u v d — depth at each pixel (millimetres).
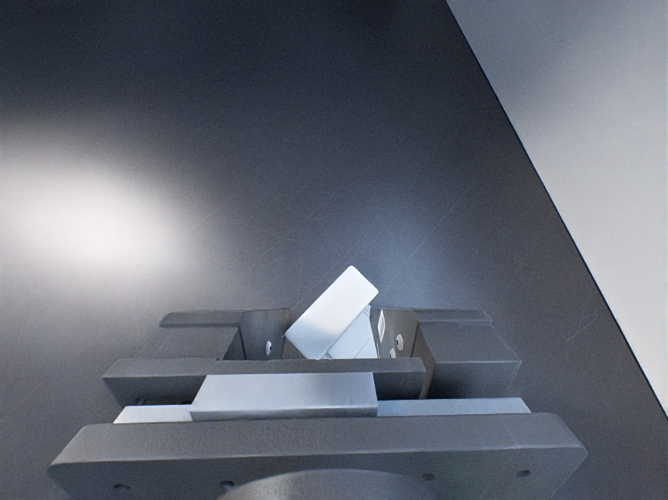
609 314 241
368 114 330
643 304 217
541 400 209
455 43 402
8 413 189
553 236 271
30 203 257
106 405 194
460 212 278
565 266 258
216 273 238
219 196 271
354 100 339
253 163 290
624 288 229
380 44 391
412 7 437
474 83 365
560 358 223
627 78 211
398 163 300
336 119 324
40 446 182
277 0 426
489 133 327
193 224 257
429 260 253
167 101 322
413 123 328
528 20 295
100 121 304
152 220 256
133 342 212
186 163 286
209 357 60
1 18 371
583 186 254
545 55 279
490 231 270
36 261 234
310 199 275
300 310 228
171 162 285
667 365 205
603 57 226
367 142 311
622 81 215
